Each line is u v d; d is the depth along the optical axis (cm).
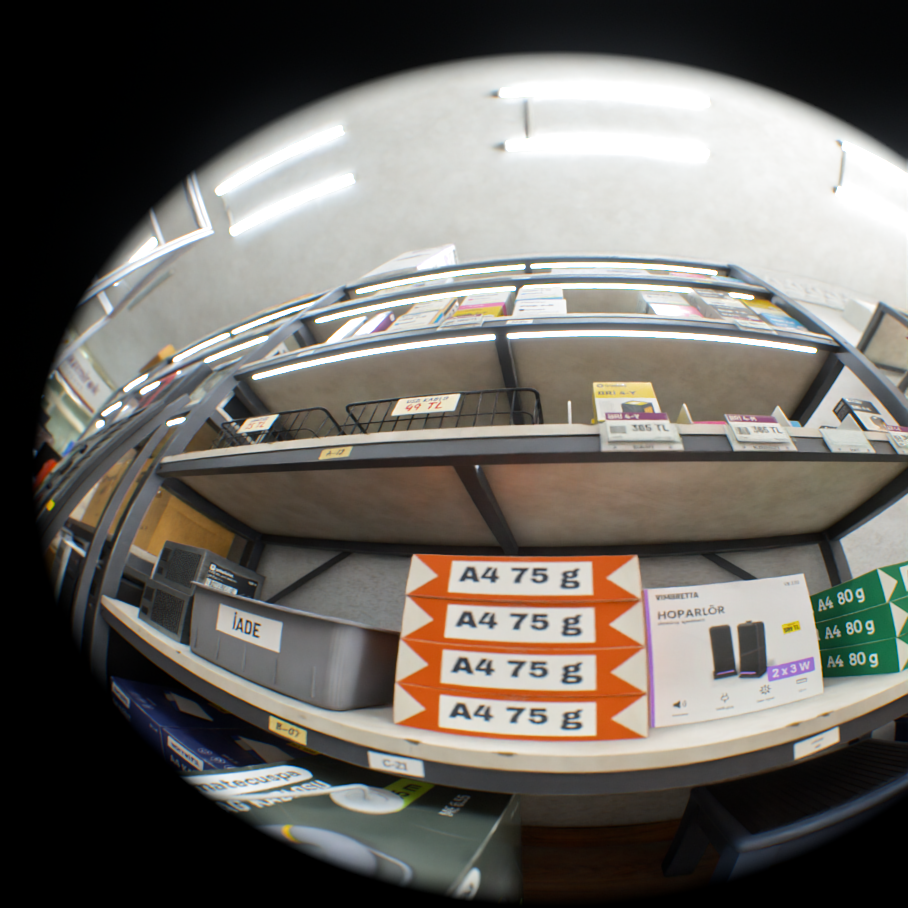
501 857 9.6
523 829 29.6
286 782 10.5
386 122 71.8
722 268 88.9
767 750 14.7
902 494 41.6
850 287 171.7
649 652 28.1
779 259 167.3
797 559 65.4
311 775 13.6
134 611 23.7
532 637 26.3
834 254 149.2
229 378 56.2
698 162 108.5
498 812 14.4
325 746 15.4
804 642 26.6
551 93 65.1
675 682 25.9
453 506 51.2
